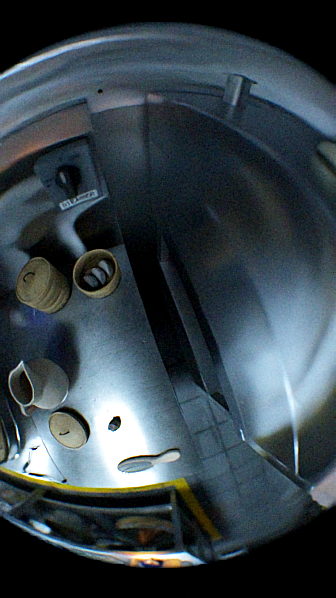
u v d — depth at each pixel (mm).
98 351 450
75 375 425
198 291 390
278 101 180
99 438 365
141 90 181
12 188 211
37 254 427
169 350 1214
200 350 719
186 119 148
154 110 203
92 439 362
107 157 345
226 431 1000
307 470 74
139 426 384
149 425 386
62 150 182
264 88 147
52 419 353
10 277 444
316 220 76
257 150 92
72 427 348
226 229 198
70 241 447
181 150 207
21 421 352
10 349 435
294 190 82
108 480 306
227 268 231
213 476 841
